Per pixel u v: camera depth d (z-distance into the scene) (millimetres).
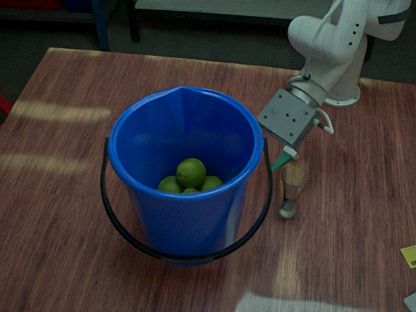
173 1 2616
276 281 1006
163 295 988
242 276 1014
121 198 1146
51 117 1322
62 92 1386
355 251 1047
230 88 1386
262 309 966
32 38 2822
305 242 1064
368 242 1061
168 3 2604
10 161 1222
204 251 989
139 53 2704
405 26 2868
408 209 1115
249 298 982
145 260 1041
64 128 1294
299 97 1018
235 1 2609
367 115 1314
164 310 967
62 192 1158
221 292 992
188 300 981
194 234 928
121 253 1052
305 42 968
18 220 1107
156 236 966
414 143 1247
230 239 1018
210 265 1032
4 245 1064
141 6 2590
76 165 1211
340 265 1026
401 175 1180
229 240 1017
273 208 1123
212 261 1037
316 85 1009
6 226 1096
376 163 1205
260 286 999
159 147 1064
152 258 1044
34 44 2783
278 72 1430
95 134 1278
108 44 2690
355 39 928
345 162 1208
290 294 986
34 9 2663
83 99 1365
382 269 1017
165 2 2611
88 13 2619
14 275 1016
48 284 1004
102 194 942
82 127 1295
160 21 2902
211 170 1124
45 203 1138
